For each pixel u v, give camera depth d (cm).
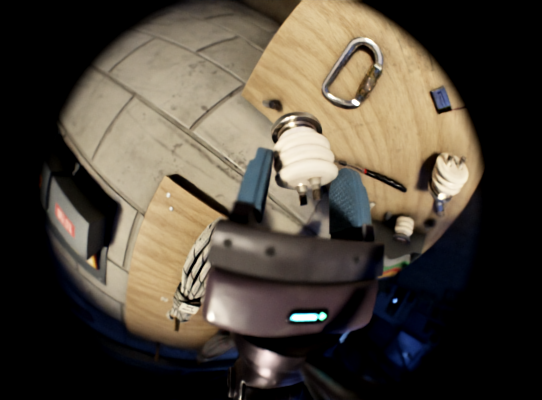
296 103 17.1
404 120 6.2
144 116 14.0
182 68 13.6
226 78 19.9
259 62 11.1
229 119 23.5
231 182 27.0
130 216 16.9
